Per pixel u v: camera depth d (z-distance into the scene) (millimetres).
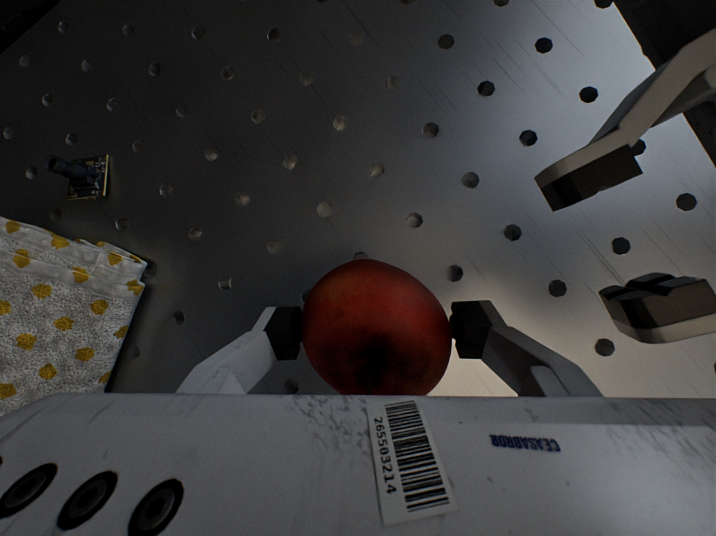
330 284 91
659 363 158
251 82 200
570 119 171
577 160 70
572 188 72
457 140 179
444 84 182
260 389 187
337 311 83
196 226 200
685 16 72
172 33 211
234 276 194
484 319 86
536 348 73
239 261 194
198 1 209
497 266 172
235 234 196
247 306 192
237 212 196
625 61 169
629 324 73
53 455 51
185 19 210
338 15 194
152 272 211
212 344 193
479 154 177
